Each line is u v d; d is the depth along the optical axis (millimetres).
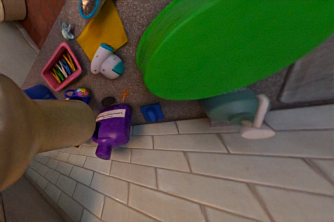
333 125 188
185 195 238
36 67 527
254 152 221
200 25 117
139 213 264
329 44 168
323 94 203
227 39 116
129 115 392
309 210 153
